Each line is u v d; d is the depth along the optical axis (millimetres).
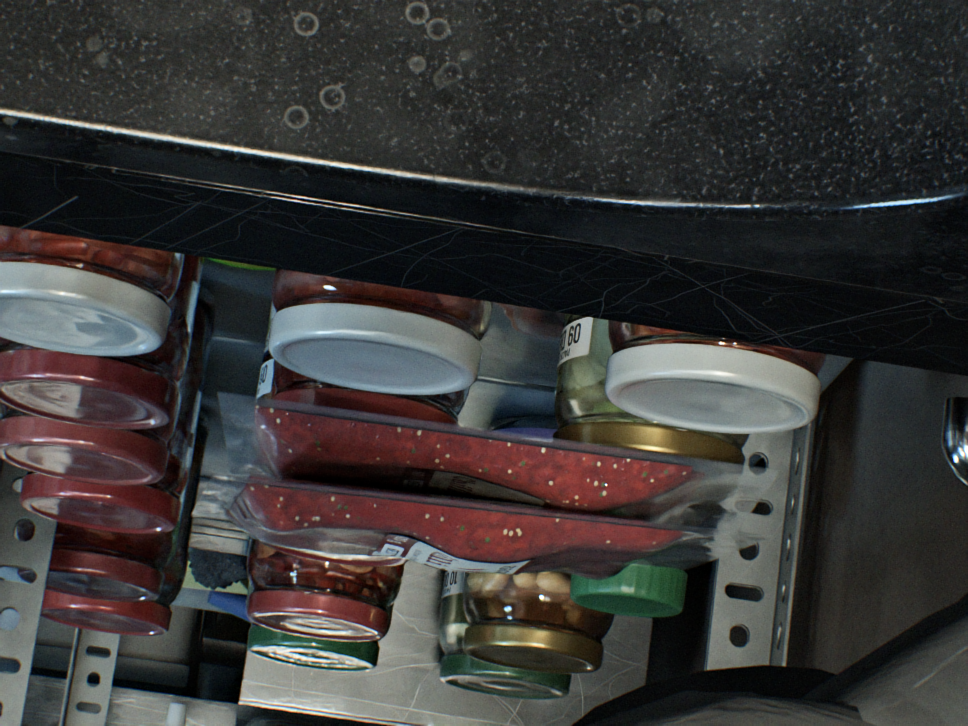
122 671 3332
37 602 1501
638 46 608
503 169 604
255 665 1848
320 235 643
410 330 1035
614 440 1153
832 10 596
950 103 573
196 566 2087
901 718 69
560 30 610
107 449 1282
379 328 1033
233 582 2239
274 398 1187
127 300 1047
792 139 593
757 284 636
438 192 605
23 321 1079
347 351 1060
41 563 1507
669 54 606
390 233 635
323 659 1730
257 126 603
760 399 1048
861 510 1465
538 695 1760
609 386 1057
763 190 593
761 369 1028
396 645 1861
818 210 587
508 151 605
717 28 604
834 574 1509
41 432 1281
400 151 604
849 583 1467
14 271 1039
